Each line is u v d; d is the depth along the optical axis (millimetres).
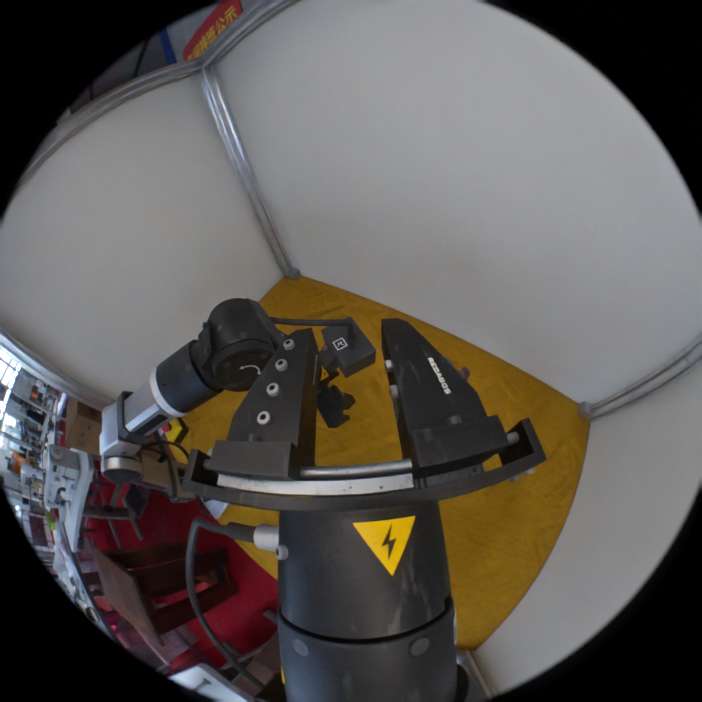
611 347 223
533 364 443
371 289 648
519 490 335
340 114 224
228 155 368
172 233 378
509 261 306
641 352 152
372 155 285
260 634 411
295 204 500
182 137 227
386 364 98
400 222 392
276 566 320
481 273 371
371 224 439
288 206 519
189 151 272
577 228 163
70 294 175
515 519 299
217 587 535
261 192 509
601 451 251
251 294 737
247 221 564
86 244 173
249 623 464
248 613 520
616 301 169
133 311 368
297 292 769
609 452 219
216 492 56
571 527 204
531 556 224
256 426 77
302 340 113
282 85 177
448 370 87
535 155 130
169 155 236
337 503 54
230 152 358
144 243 320
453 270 413
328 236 551
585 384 335
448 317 540
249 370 156
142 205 261
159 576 290
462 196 267
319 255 649
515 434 64
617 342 204
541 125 85
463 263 382
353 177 349
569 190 131
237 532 52
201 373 148
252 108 240
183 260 448
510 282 337
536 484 327
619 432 211
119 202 201
